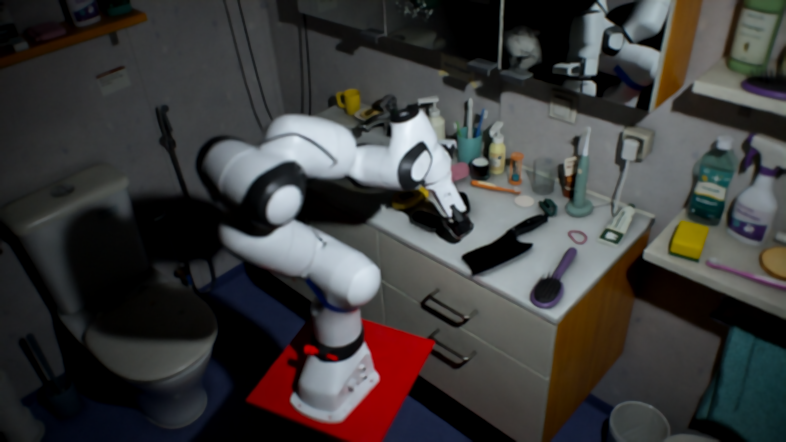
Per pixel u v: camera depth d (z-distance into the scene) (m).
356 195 1.896
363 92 2.340
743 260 1.430
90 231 2.122
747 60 1.280
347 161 1.172
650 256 1.475
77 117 2.137
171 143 2.366
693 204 1.530
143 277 2.362
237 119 2.622
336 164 1.154
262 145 1.095
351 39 2.250
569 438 2.163
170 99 2.365
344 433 1.402
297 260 1.192
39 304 2.284
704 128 1.517
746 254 1.446
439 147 1.431
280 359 1.586
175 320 2.099
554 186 1.870
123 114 2.252
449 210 1.507
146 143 2.360
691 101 1.509
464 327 1.719
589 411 2.245
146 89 2.281
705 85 1.278
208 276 2.821
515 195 1.845
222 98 2.531
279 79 2.687
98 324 2.109
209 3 2.338
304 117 1.117
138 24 2.173
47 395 2.335
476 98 1.971
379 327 1.654
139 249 2.298
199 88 2.438
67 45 1.876
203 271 2.789
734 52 1.297
